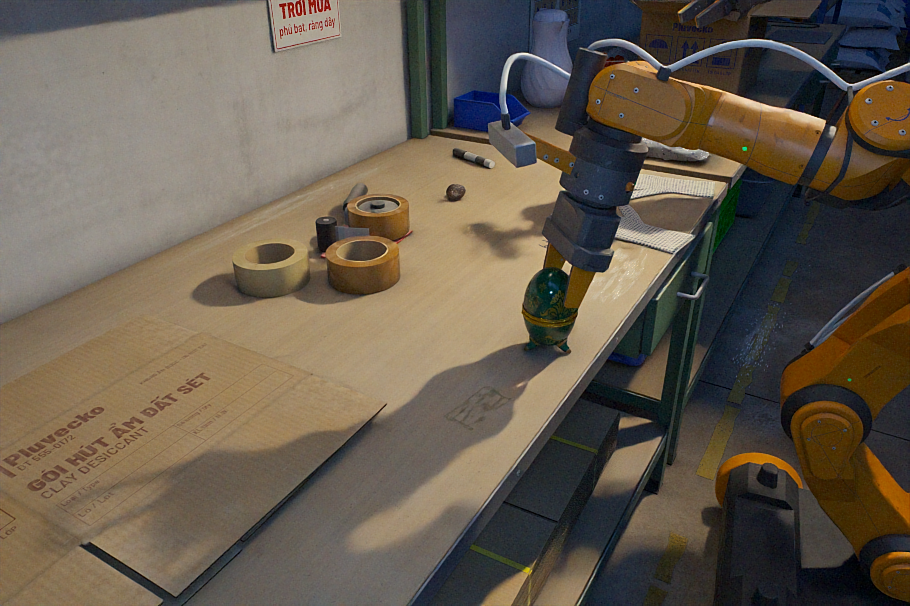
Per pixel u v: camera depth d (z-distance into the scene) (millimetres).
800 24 3406
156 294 1102
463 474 747
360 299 1081
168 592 604
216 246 1255
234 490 706
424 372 910
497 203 1420
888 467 1968
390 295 1091
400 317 1032
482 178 1550
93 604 593
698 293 1346
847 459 1236
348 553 658
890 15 5723
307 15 1406
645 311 1244
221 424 795
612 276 1138
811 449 1243
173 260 1208
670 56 2079
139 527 665
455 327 1006
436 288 1109
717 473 1790
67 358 917
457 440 794
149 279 1147
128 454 753
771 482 1603
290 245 1140
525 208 1395
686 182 1497
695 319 1752
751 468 1663
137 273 1166
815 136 720
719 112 749
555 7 2374
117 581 612
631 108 757
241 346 969
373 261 1086
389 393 872
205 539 652
